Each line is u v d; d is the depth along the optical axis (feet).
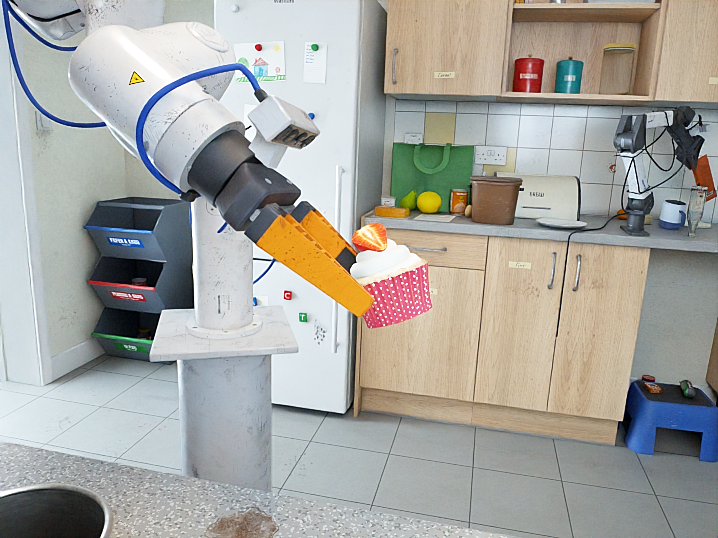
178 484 1.591
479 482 6.642
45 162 8.342
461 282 7.329
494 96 7.638
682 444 7.671
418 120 8.835
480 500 6.302
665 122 6.709
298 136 1.439
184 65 1.510
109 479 1.598
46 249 8.517
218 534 1.397
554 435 7.709
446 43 7.523
